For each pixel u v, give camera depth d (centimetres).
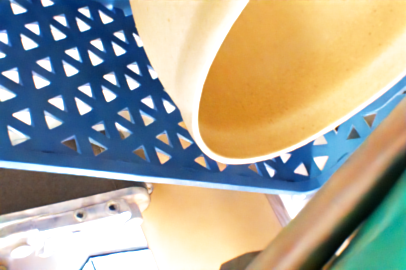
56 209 43.1
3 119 28.4
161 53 25.9
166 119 35.6
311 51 36.0
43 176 44.3
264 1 36.3
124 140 32.5
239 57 35.1
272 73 35.3
